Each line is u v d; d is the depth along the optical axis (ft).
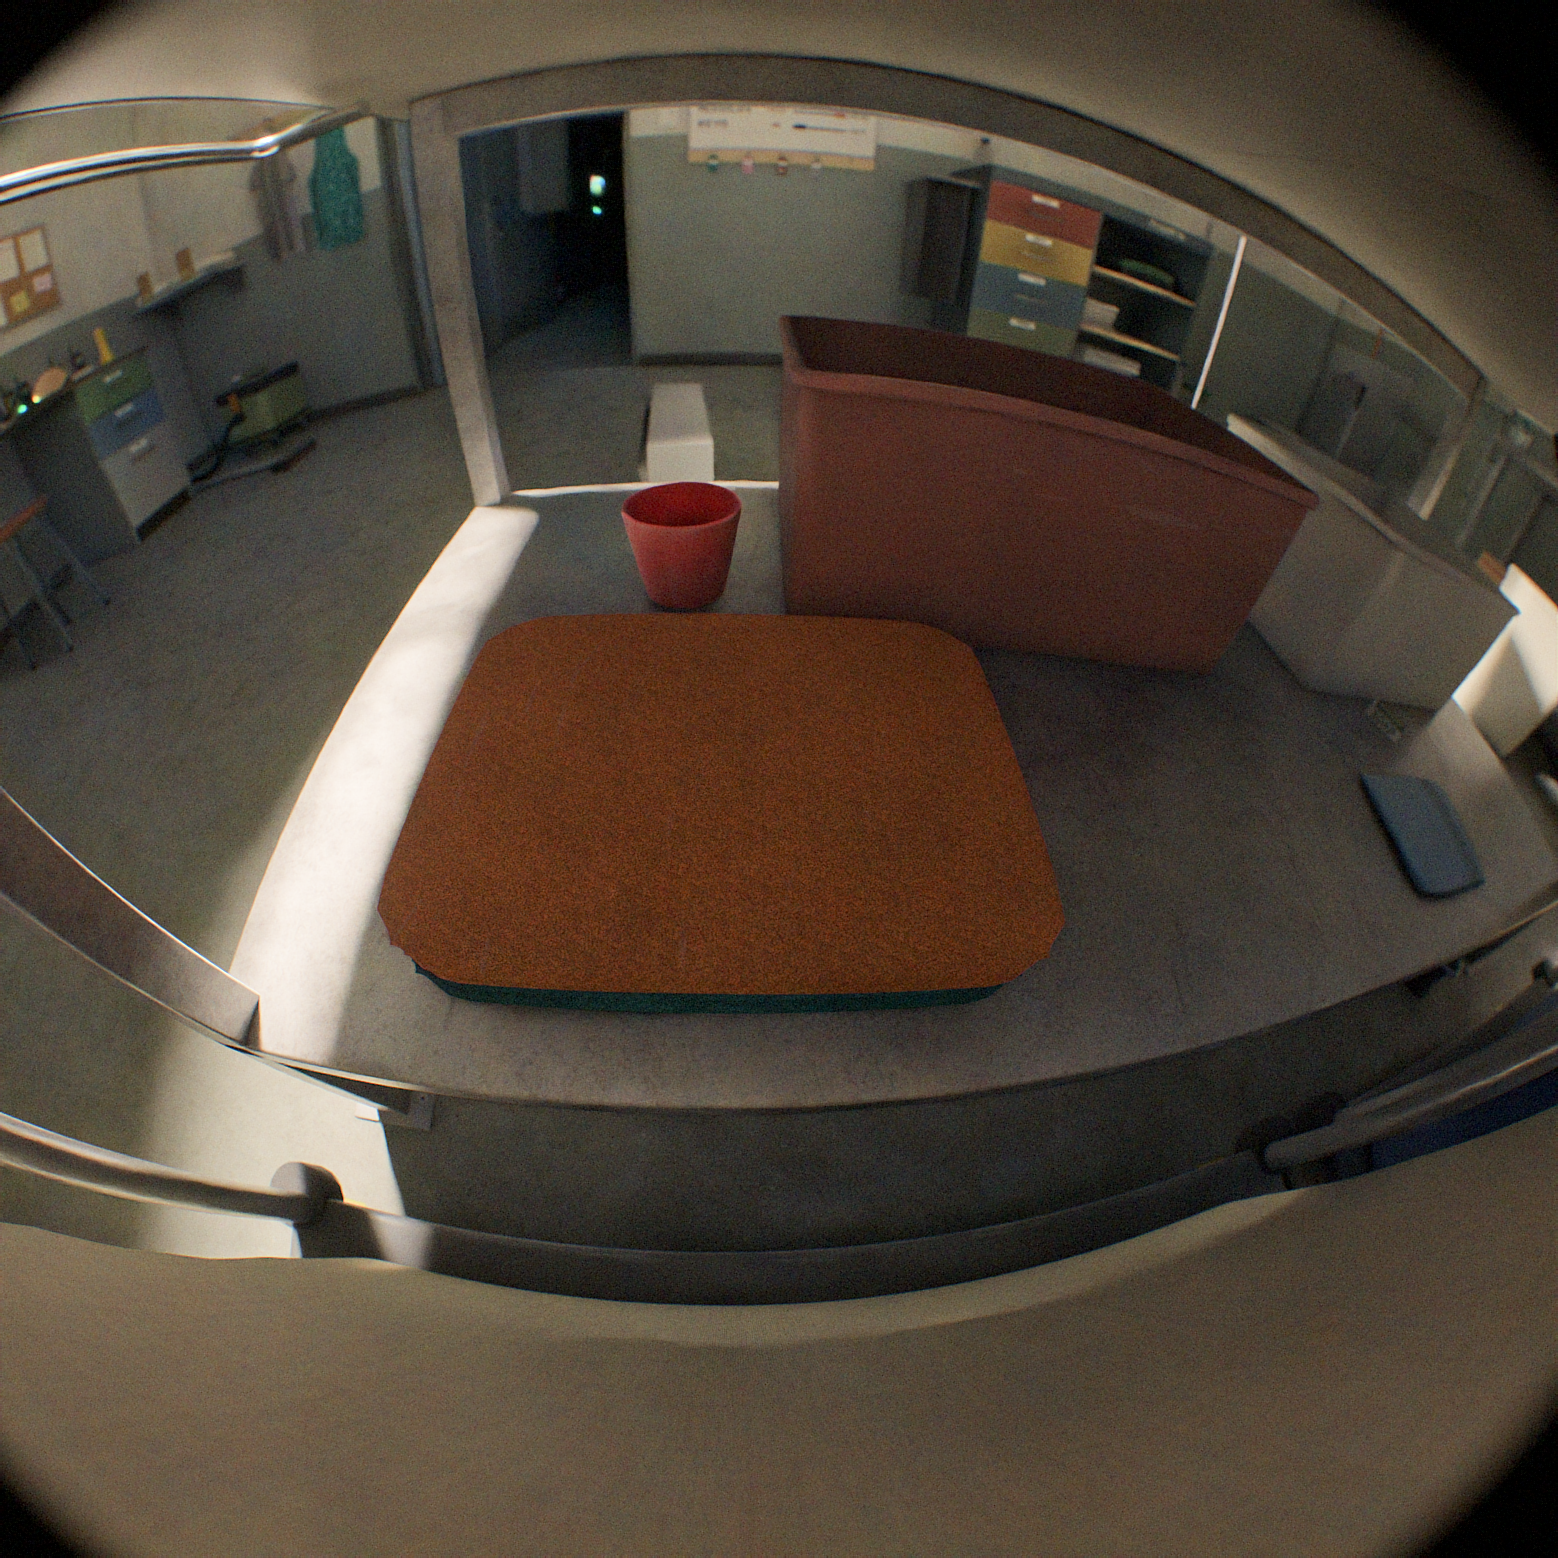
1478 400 1.194
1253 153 0.668
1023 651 1.725
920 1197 1.470
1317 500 1.109
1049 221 4.243
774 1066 0.983
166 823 2.174
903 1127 1.610
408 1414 0.281
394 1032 0.972
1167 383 5.722
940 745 1.257
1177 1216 1.003
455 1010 1.014
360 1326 0.468
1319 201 0.714
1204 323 5.902
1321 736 1.602
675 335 6.980
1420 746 1.635
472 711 1.292
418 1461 0.206
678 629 1.484
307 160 3.629
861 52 0.855
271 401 5.801
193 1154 1.293
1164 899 1.194
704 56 0.943
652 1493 0.230
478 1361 0.462
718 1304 0.956
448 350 1.757
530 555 2.035
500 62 0.779
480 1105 1.598
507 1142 1.534
